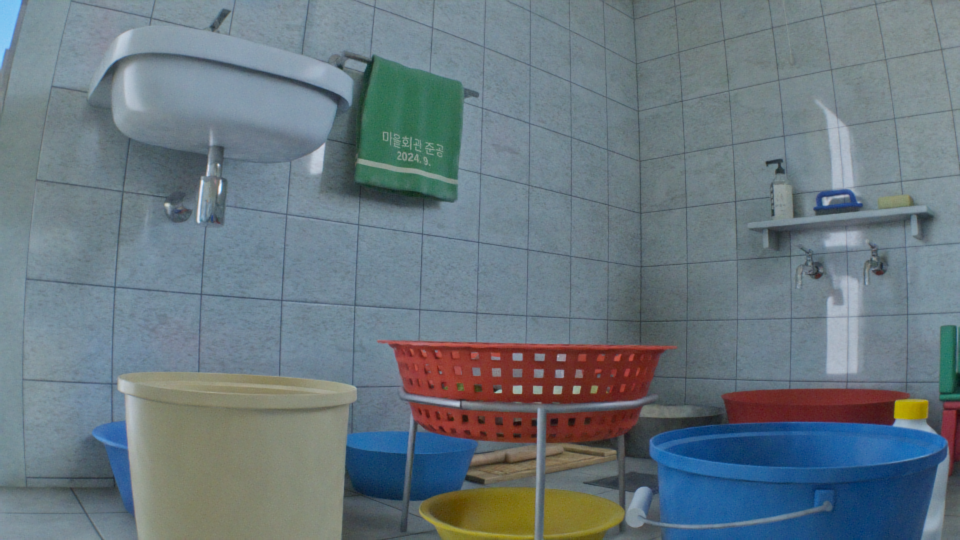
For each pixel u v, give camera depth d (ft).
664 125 8.076
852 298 6.162
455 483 4.720
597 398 2.918
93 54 4.058
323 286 5.282
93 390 3.981
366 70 5.498
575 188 7.423
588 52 7.779
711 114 7.586
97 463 3.939
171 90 3.368
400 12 5.938
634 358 3.001
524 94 6.974
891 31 5.919
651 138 8.208
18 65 3.672
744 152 7.234
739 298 7.149
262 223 4.953
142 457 1.721
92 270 4.042
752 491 1.484
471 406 2.858
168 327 4.399
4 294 3.597
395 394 5.675
